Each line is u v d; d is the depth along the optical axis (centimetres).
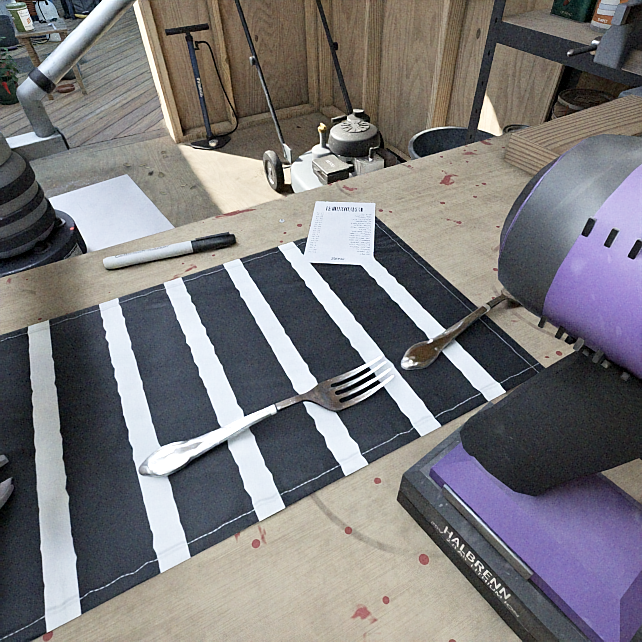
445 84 197.7
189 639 23.0
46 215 62.4
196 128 282.1
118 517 27.4
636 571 18.1
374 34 228.9
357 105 276.5
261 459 29.8
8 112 320.9
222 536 26.4
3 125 304.0
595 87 144.2
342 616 23.5
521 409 17.9
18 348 37.4
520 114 173.3
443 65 191.0
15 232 59.1
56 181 245.3
